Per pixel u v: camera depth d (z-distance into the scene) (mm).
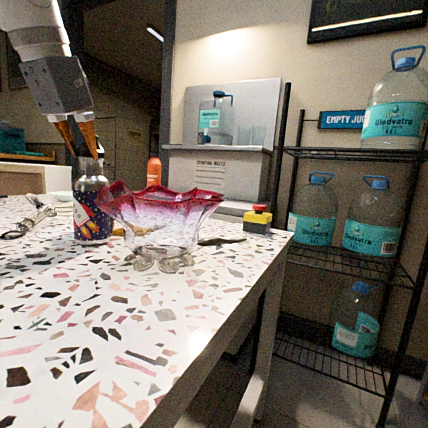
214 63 1358
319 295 1270
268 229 727
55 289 312
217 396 955
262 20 1212
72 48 1894
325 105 1139
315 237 969
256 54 1248
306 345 1294
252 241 619
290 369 1121
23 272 352
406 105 780
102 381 184
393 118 800
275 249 565
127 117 4805
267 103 1243
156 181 1225
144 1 2382
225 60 1327
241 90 1294
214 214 1006
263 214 719
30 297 289
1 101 2444
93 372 191
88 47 3410
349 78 1080
